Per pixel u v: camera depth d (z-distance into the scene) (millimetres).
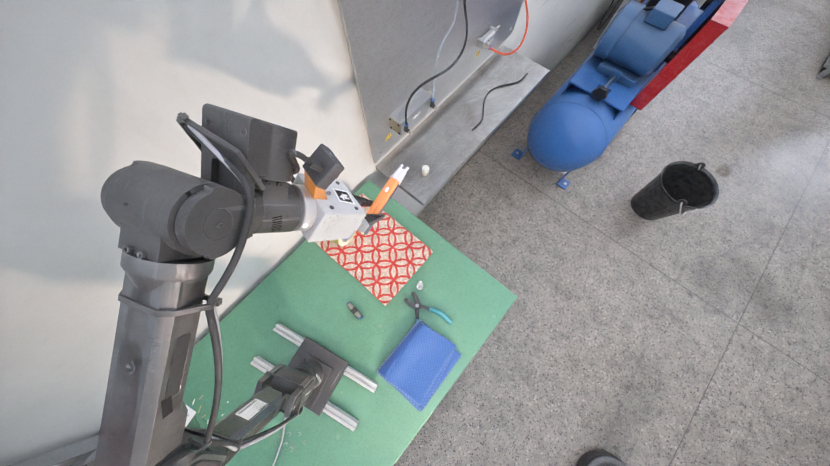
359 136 702
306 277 753
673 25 1031
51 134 288
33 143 283
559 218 1668
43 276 365
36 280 362
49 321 408
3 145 269
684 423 1323
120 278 449
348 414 644
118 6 268
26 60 248
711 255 1584
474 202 1708
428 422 1334
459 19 682
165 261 186
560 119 1235
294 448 627
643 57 1093
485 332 703
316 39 445
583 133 1209
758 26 2162
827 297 1503
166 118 356
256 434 374
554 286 1537
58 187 319
